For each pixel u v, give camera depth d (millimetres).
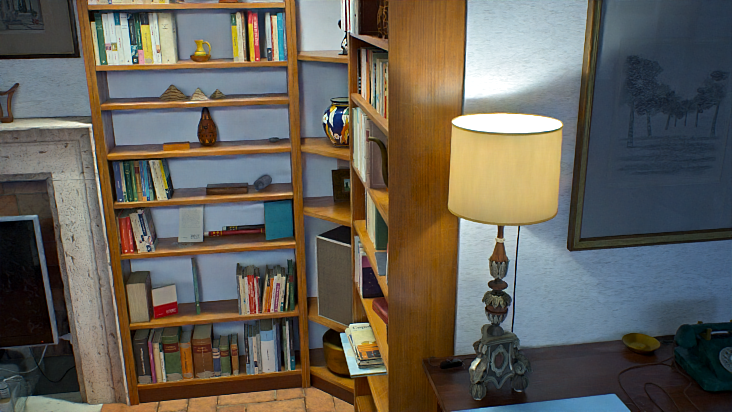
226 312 3153
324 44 2997
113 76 2890
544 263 2037
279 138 3090
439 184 1919
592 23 1805
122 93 2917
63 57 2824
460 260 1987
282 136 3089
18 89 2851
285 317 3207
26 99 2868
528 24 1807
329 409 3110
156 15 2681
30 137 2749
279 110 3051
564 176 1961
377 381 2579
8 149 2754
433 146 1882
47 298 2868
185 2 2849
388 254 1960
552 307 2089
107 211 2858
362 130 2356
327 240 2994
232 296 3285
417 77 1816
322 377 3208
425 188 1916
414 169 1893
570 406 1802
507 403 1819
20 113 2881
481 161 1585
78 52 2829
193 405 3150
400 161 1879
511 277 2032
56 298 3499
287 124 3076
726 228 2090
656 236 2049
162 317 3110
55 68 2850
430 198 1928
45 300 2869
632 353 2064
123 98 2904
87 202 2871
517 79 1849
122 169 2839
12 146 2753
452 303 2043
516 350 1845
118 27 2672
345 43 2739
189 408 3127
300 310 3146
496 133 1549
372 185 2314
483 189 1600
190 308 3196
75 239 2910
